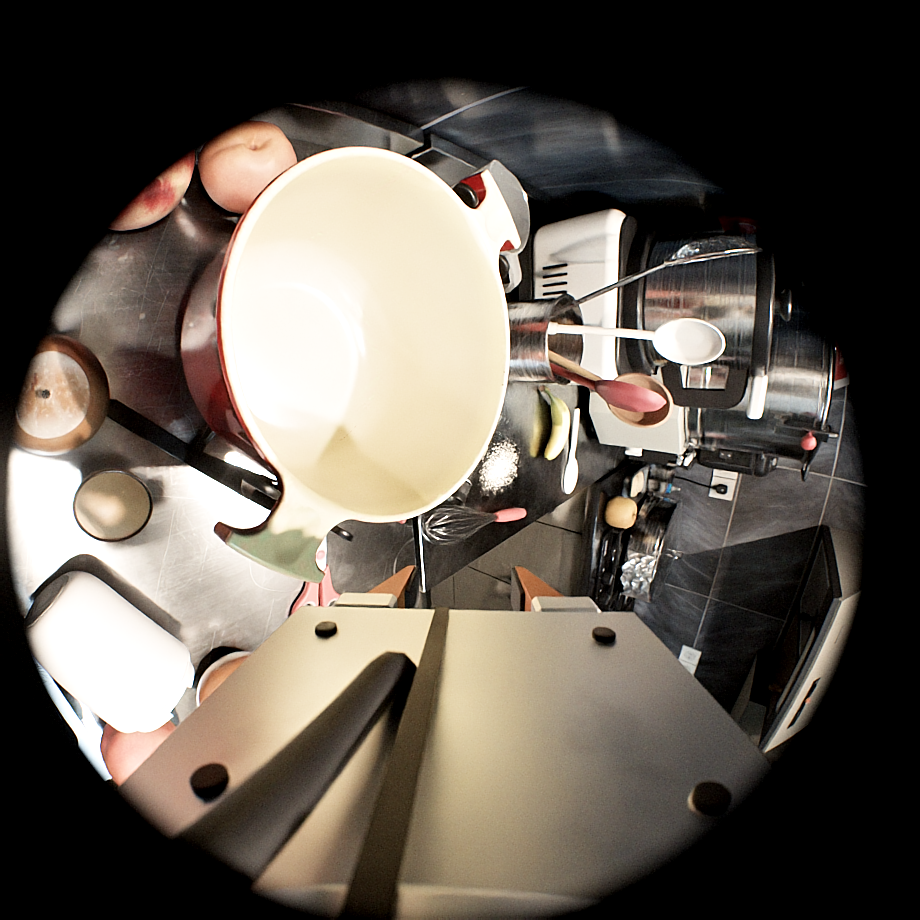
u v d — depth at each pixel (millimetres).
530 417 713
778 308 439
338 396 313
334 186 171
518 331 415
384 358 319
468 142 365
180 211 254
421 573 581
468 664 85
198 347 163
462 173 406
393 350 313
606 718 65
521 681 78
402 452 288
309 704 71
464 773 55
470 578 1623
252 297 244
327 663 86
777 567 1287
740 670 1478
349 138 311
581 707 69
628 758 55
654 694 71
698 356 416
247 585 376
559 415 742
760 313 399
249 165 223
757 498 1280
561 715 67
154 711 249
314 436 303
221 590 357
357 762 57
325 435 308
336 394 311
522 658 87
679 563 1557
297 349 277
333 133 298
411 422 301
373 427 320
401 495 240
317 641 96
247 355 252
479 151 386
